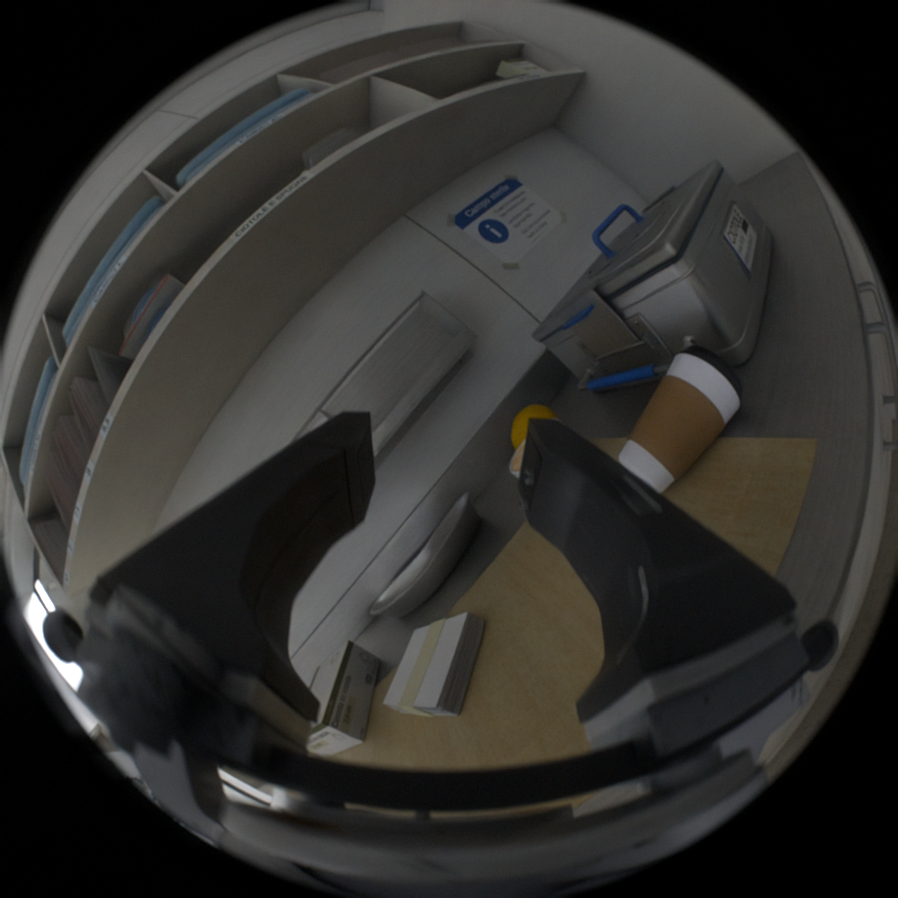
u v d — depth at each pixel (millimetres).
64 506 226
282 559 60
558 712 151
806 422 119
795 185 164
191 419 439
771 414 152
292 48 428
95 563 297
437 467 592
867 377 71
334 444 78
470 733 186
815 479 98
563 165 628
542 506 86
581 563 74
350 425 87
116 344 317
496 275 602
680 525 55
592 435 383
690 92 241
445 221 580
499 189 597
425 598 436
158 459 398
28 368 197
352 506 84
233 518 51
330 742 265
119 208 231
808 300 139
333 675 339
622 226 659
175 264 341
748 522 132
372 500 574
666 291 213
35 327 180
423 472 588
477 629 282
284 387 540
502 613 283
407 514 585
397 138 324
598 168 648
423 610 428
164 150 219
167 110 350
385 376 568
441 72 361
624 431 325
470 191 587
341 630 552
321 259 466
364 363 564
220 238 392
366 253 556
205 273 267
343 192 358
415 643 318
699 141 365
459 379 595
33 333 180
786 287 173
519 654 223
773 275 198
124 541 382
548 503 84
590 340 344
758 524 125
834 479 85
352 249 524
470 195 587
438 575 432
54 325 219
